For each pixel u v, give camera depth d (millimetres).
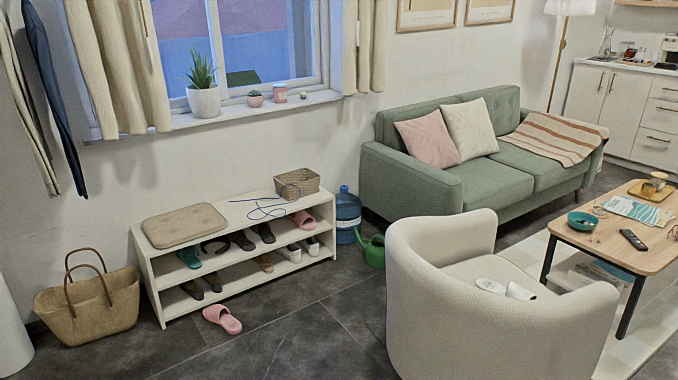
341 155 2844
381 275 2525
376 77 2508
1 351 1853
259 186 2571
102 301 2011
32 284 2052
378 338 2086
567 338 1426
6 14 1572
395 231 1559
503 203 2581
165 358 1989
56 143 1900
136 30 1717
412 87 2985
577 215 2211
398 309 1536
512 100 3327
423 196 2437
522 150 3076
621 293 2157
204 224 2150
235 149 2397
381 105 2885
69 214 2033
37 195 1930
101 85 1710
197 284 2327
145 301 2342
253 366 1943
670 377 1868
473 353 1377
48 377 1900
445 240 1862
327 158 2786
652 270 1851
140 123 1849
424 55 2942
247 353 2010
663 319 2173
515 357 1369
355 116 2793
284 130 2531
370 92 2792
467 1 2975
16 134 1806
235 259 2255
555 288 2396
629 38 3988
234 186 2476
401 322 1548
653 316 2193
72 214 2041
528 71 3680
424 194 2426
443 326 1373
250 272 2465
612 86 3757
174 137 2183
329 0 2552
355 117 2796
